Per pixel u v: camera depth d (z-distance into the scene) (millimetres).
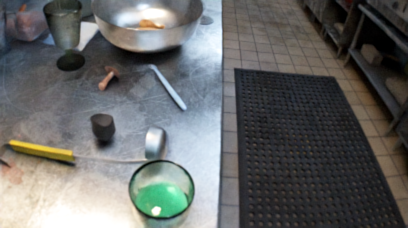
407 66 1658
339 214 901
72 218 267
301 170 1174
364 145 1277
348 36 2063
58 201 286
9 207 259
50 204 279
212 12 905
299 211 948
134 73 575
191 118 462
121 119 447
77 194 302
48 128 403
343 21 2453
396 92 1396
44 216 261
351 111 1554
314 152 1266
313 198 1003
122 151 382
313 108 1603
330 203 964
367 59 1831
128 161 337
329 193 1016
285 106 1644
